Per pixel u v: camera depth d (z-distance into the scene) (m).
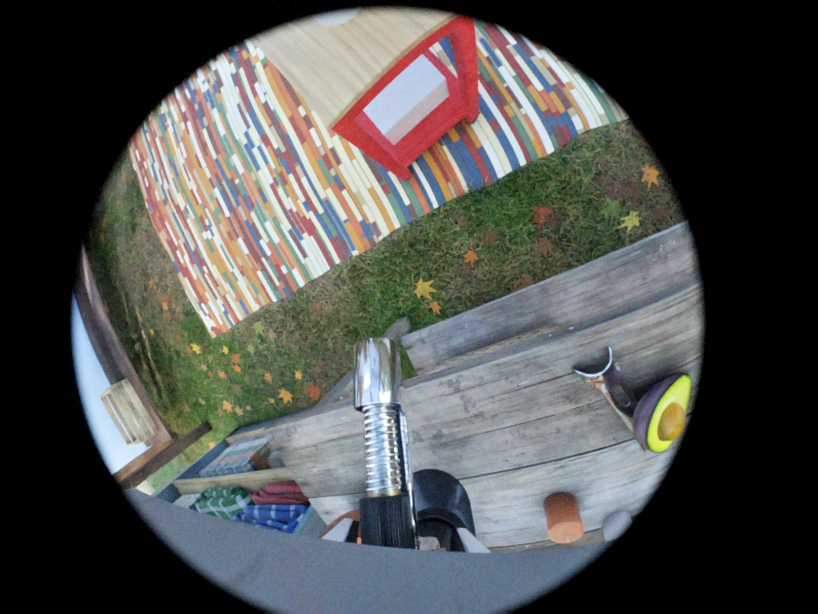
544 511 0.325
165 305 1.546
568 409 0.292
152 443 1.680
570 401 0.289
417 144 0.786
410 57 0.404
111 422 1.705
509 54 0.742
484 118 0.831
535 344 0.291
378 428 0.084
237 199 1.188
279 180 1.103
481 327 0.822
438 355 0.889
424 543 0.078
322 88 0.429
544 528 0.348
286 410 1.476
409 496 0.076
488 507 0.364
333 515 0.469
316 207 1.089
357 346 0.096
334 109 0.434
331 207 1.073
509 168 0.858
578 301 0.721
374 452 0.081
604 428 0.285
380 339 0.095
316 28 0.395
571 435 0.299
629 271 0.659
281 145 1.056
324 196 1.068
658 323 0.240
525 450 0.322
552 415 0.299
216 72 1.034
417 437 0.362
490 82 0.790
